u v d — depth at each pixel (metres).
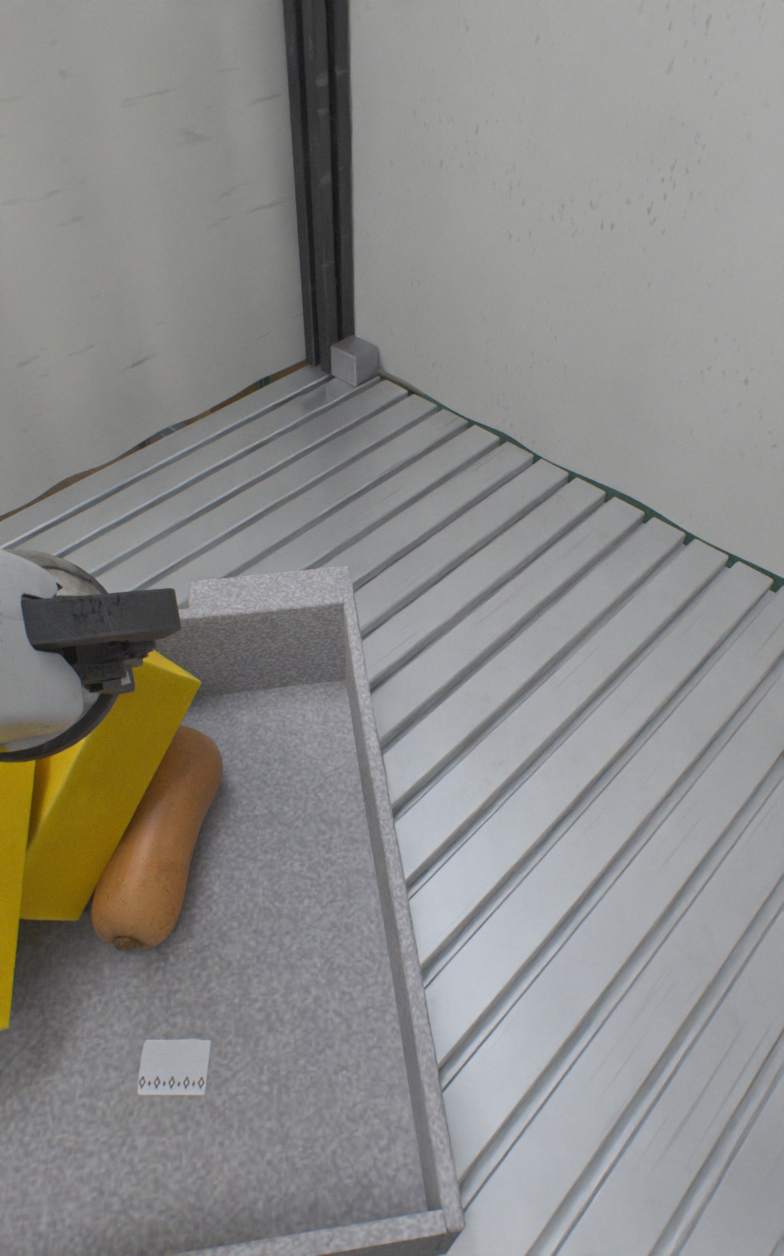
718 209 0.574
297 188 0.788
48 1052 0.421
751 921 0.492
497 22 0.604
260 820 0.514
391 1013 0.436
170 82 0.652
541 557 0.711
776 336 0.588
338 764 0.543
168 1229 0.370
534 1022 0.452
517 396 0.798
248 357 0.875
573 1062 0.439
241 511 0.750
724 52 0.518
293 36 0.691
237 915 0.472
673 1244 0.393
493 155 0.668
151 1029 0.429
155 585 0.684
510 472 0.795
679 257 0.612
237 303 0.825
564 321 0.707
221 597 0.534
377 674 0.621
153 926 0.433
